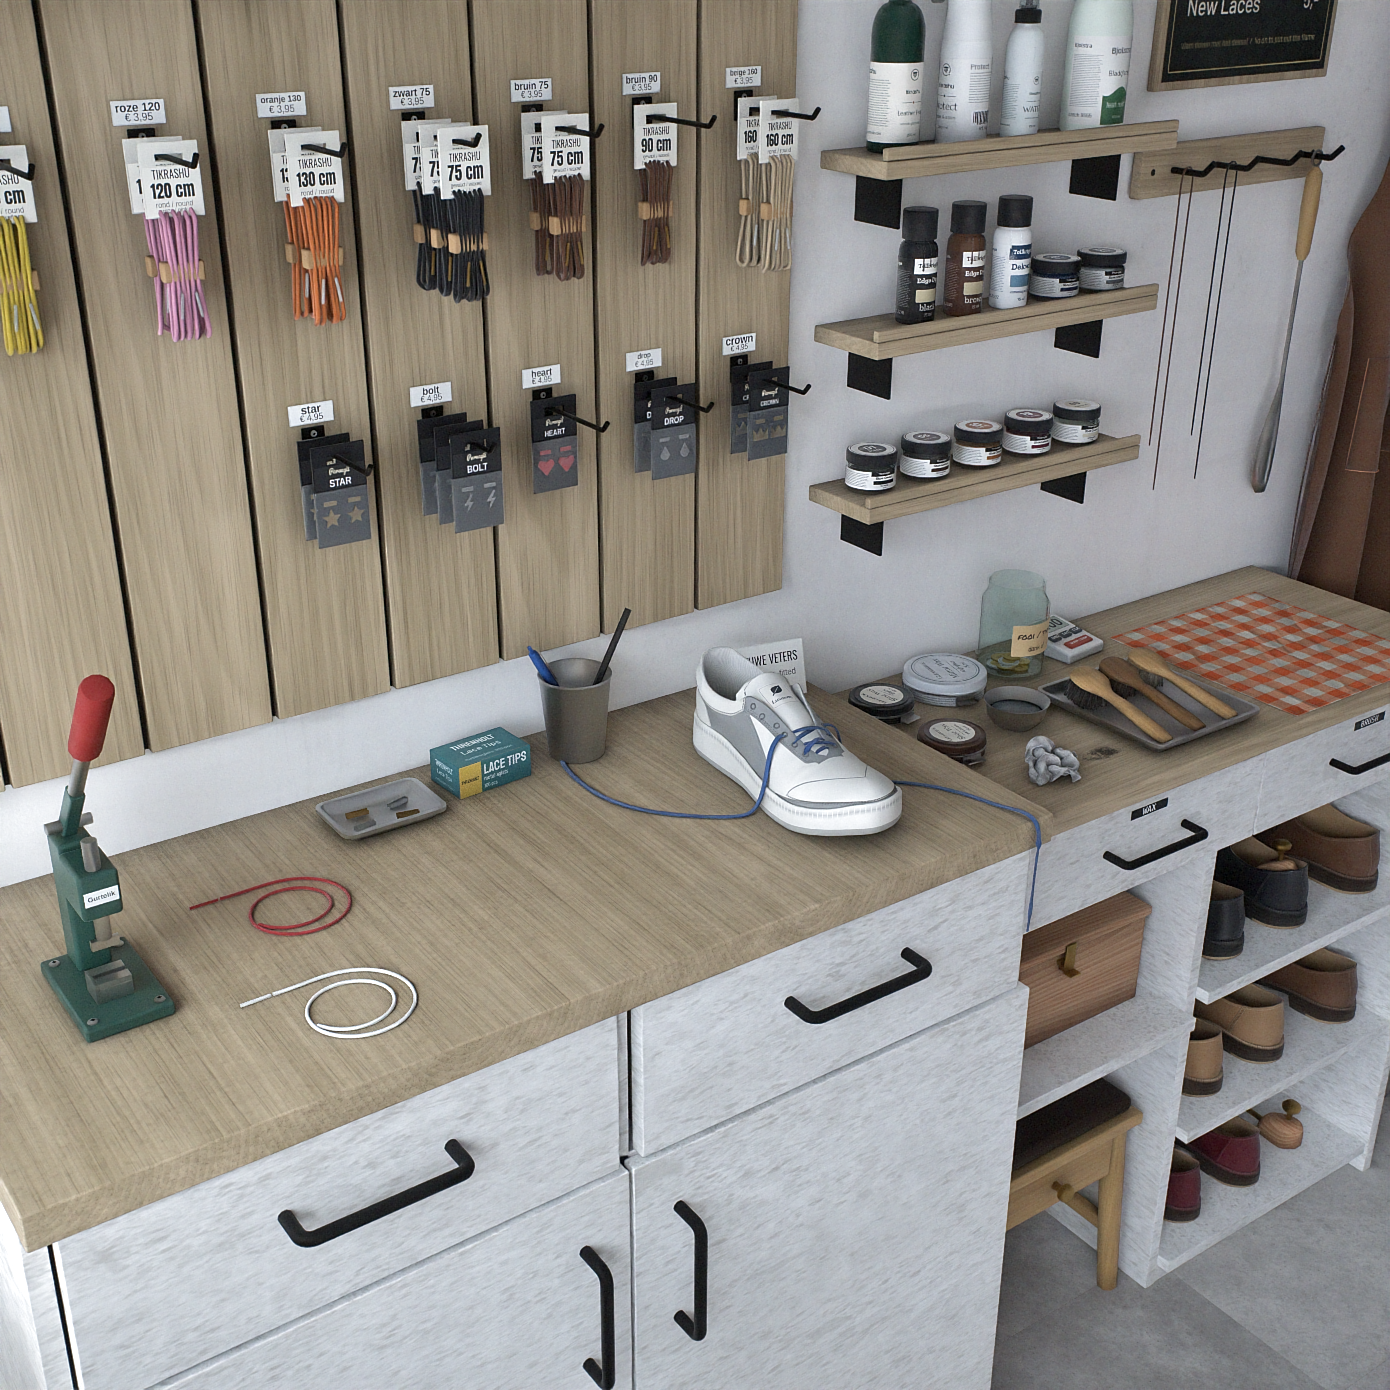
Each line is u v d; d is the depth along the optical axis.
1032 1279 2.356
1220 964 2.195
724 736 1.736
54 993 1.397
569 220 1.551
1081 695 2.022
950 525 2.101
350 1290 1.367
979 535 2.138
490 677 1.780
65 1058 1.319
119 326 1.416
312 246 1.421
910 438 1.947
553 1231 1.480
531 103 1.561
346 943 1.464
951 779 1.742
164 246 1.363
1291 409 2.421
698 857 1.598
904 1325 1.850
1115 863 1.886
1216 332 2.267
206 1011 1.374
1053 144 1.834
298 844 1.617
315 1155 1.299
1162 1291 2.338
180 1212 1.245
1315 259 2.334
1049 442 2.037
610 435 1.737
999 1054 1.779
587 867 1.580
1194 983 2.144
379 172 1.500
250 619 1.575
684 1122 1.530
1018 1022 1.779
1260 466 2.356
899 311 1.862
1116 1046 2.086
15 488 1.413
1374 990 2.462
